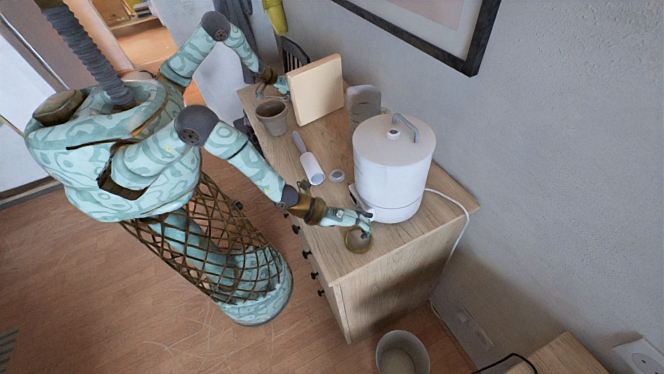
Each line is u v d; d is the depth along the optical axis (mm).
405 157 550
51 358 1417
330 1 1075
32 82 1706
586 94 427
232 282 1337
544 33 447
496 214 707
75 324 1518
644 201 414
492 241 762
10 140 1913
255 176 513
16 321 1567
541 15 441
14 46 1588
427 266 927
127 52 4103
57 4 481
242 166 498
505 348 912
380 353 1202
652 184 397
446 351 1251
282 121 948
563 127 477
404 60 802
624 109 393
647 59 353
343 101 1050
